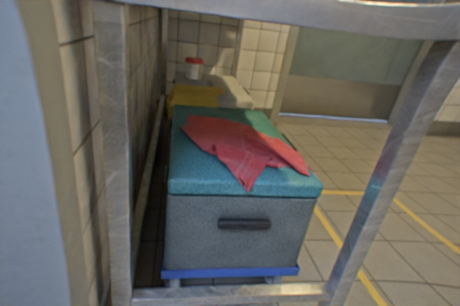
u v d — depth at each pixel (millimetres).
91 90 475
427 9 400
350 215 1395
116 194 494
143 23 1135
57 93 321
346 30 397
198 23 2033
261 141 923
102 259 631
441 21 410
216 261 793
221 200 699
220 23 2053
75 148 414
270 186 699
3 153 302
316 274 1036
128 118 446
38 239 357
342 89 2748
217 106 1350
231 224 705
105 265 664
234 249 781
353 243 643
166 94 2166
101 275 630
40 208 338
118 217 517
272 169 759
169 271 780
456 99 2602
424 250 1238
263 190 701
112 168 470
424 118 504
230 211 719
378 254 1173
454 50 454
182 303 656
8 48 259
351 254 650
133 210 1134
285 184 705
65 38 357
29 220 343
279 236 781
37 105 283
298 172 756
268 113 2425
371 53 2622
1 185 318
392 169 548
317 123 2680
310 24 387
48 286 395
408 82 2741
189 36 2064
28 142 299
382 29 403
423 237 1316
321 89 2719
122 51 390
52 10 304
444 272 1148
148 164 1171
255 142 871
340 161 1957
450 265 1188
